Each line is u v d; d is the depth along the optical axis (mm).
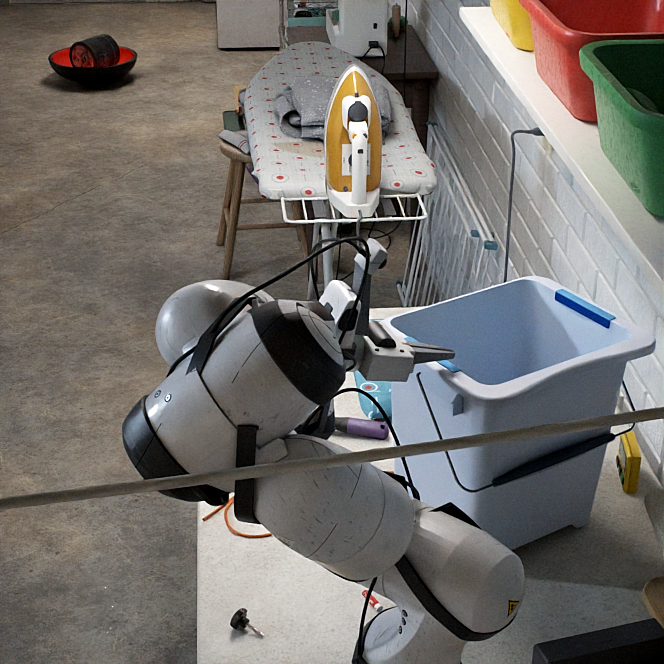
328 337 1159
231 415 1140
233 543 1988
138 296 4440
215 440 1146
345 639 1795
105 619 2953
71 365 4007
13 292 4464
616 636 1702
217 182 5404
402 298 4396
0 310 4341
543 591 1889
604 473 2163
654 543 1993
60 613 2971
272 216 5079
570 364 1796
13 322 4263
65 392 3861
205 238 4885
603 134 1651
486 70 3504
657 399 2208
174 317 1229
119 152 5724
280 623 1824
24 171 5508
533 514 1936
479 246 3691
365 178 2706
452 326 1996
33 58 7048
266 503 1156
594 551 1974
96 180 5418
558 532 2017
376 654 1422
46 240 4861
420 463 1942
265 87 3521
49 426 3690
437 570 1324
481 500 1852
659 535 1840
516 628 1817
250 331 1154
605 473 2163
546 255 2928
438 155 4323
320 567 1937
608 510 2069
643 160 1474
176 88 6573
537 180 2985
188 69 6876
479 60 3591
